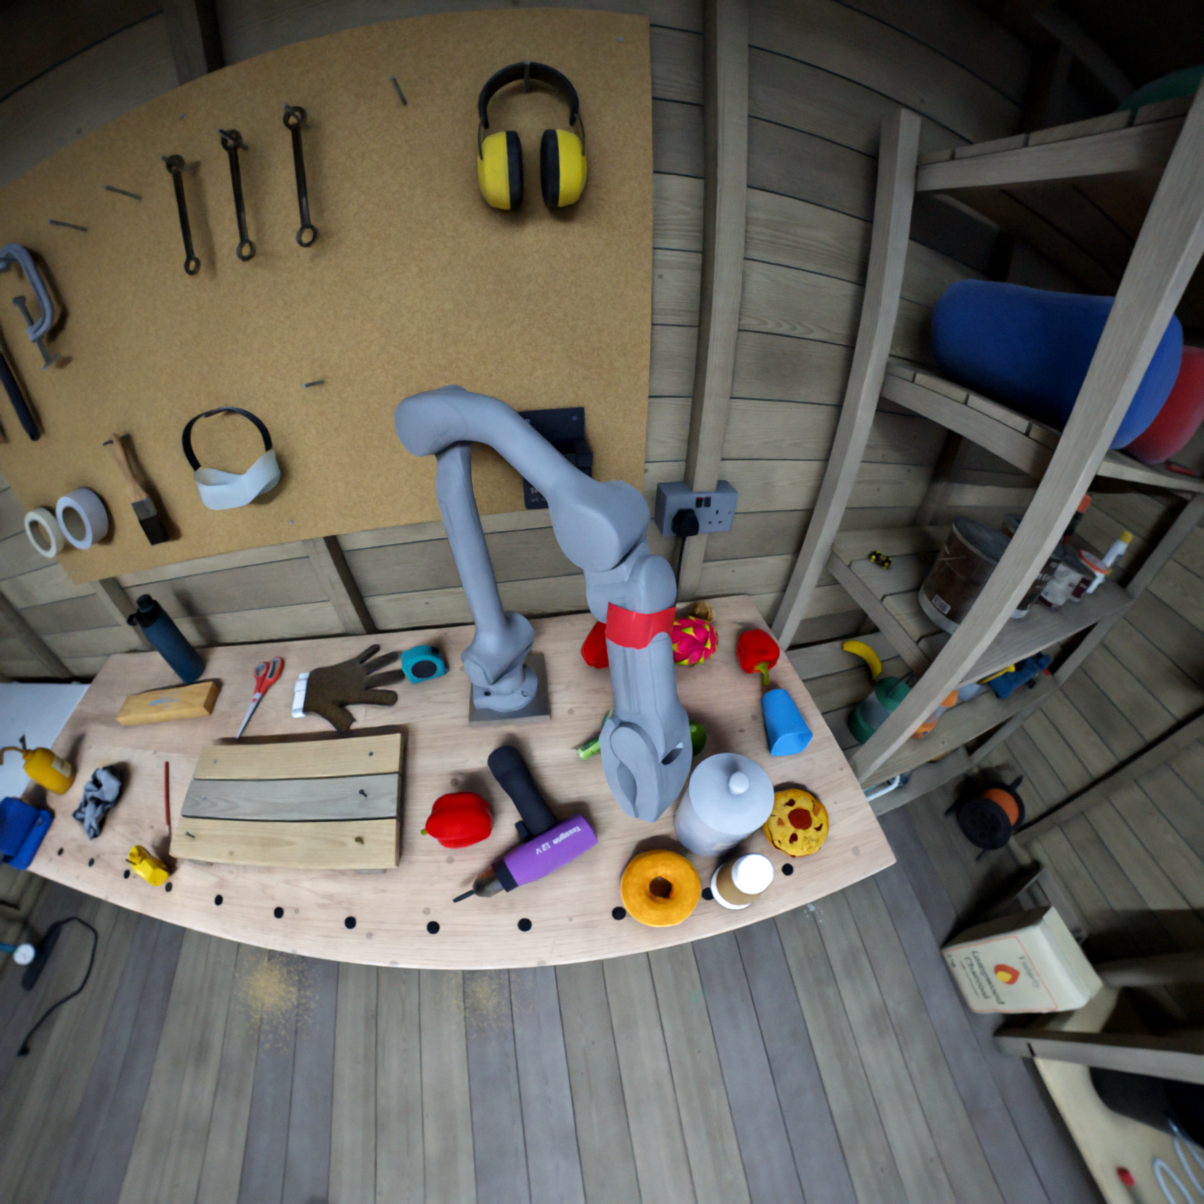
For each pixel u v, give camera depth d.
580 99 0.289
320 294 0.405
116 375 0.374
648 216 0.398
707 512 0.722
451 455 0.434
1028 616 0.539
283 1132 0.418
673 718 0.378
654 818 0.377
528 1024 0.782
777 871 0.433
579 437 0.591
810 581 0.814
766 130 0.344
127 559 0.580
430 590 0.829
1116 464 0.215
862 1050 0.574
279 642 0.799
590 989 0.866
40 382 0.321
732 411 0.656
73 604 0.679
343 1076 0.587
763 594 0.963
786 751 0.573
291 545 0.711
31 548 0.545
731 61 0.255
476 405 0.349
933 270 0.468
